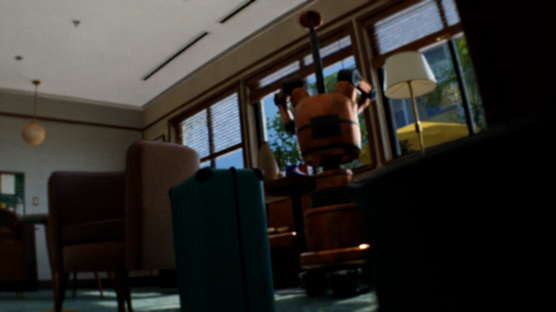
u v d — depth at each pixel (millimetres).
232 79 5409
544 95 289
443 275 117
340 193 2526
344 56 4216
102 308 2635
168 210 1730
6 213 1194
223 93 5529
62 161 5996
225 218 1351
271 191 3189
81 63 5282
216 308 1276
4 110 5522
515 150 100
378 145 3829
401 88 3464
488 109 326
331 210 2469
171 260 1715
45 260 5481
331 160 2654
